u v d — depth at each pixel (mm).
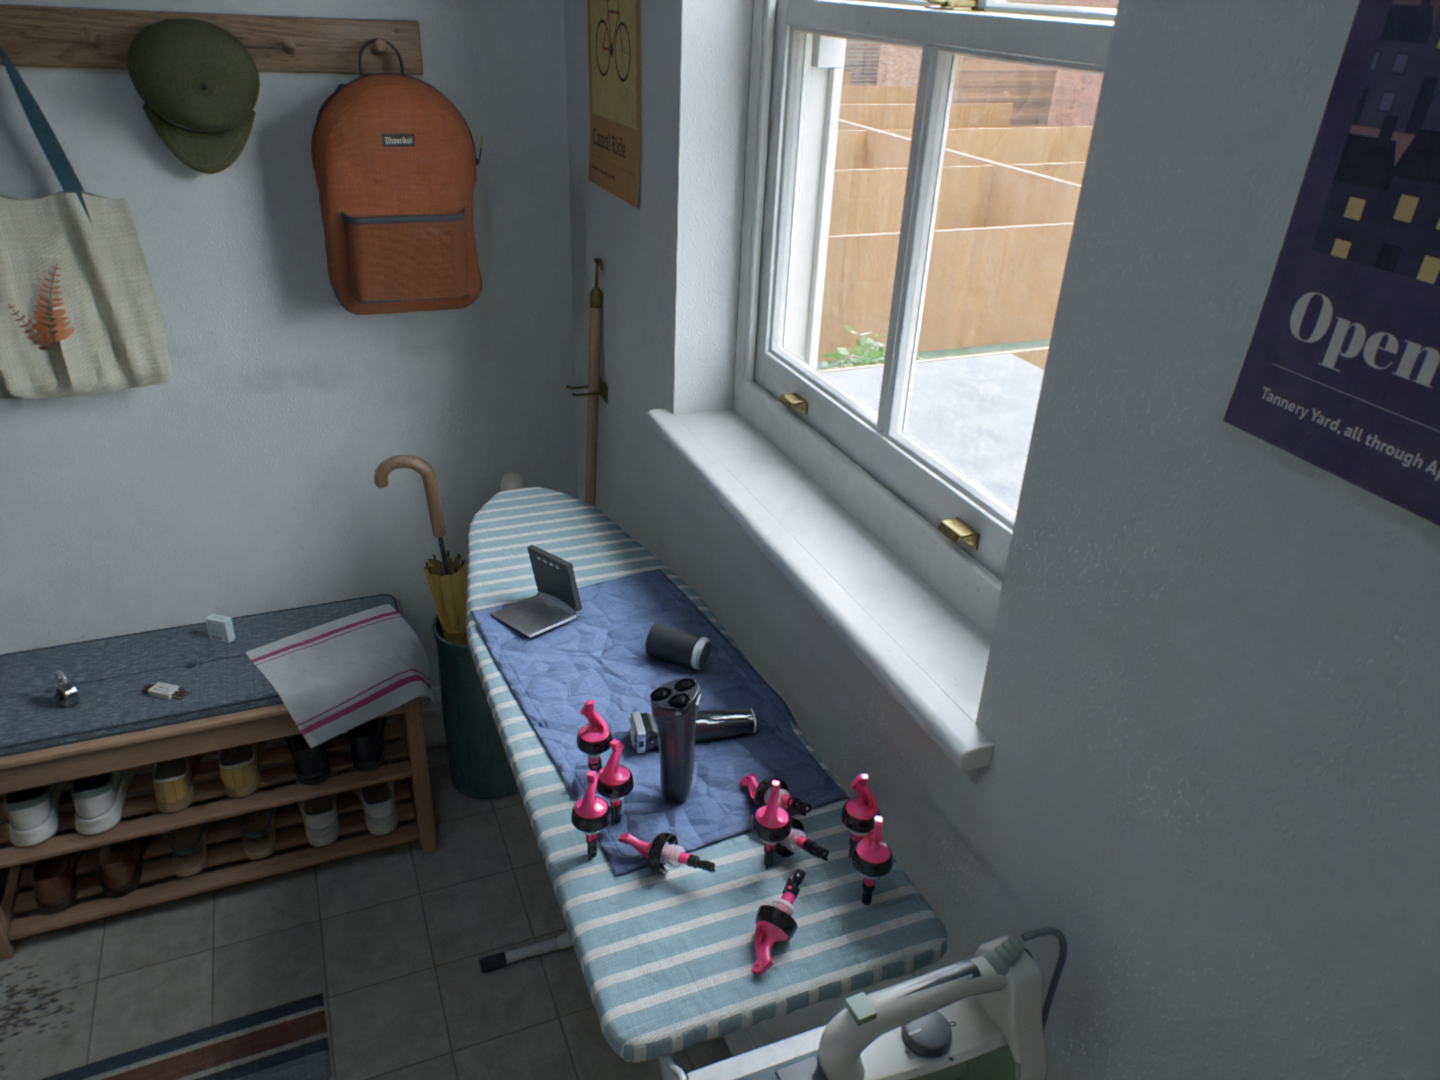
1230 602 764
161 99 1781
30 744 1932
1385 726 667
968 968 908
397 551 2446
